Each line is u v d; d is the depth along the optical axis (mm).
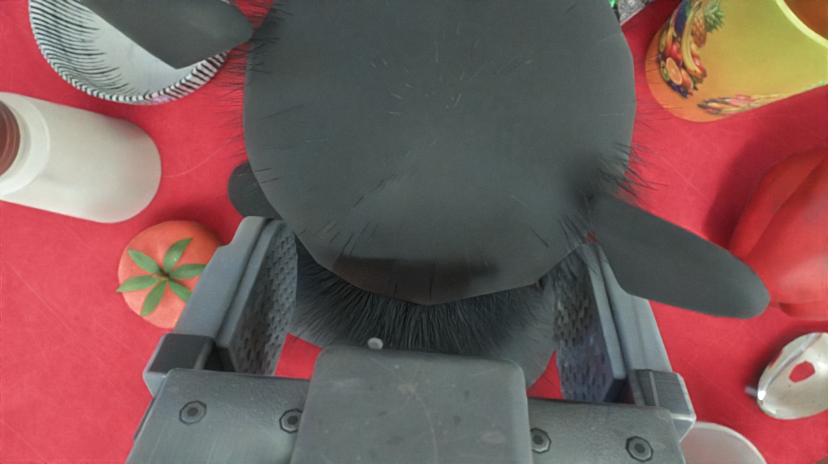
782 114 307
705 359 304
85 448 314
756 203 272
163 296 273
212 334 115
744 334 304
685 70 263
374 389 76
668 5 311
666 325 306
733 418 303
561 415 98
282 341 159
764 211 266
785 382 302
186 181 317
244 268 131
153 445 90
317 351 311
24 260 318
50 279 318
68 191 257
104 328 316
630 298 129
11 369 317
